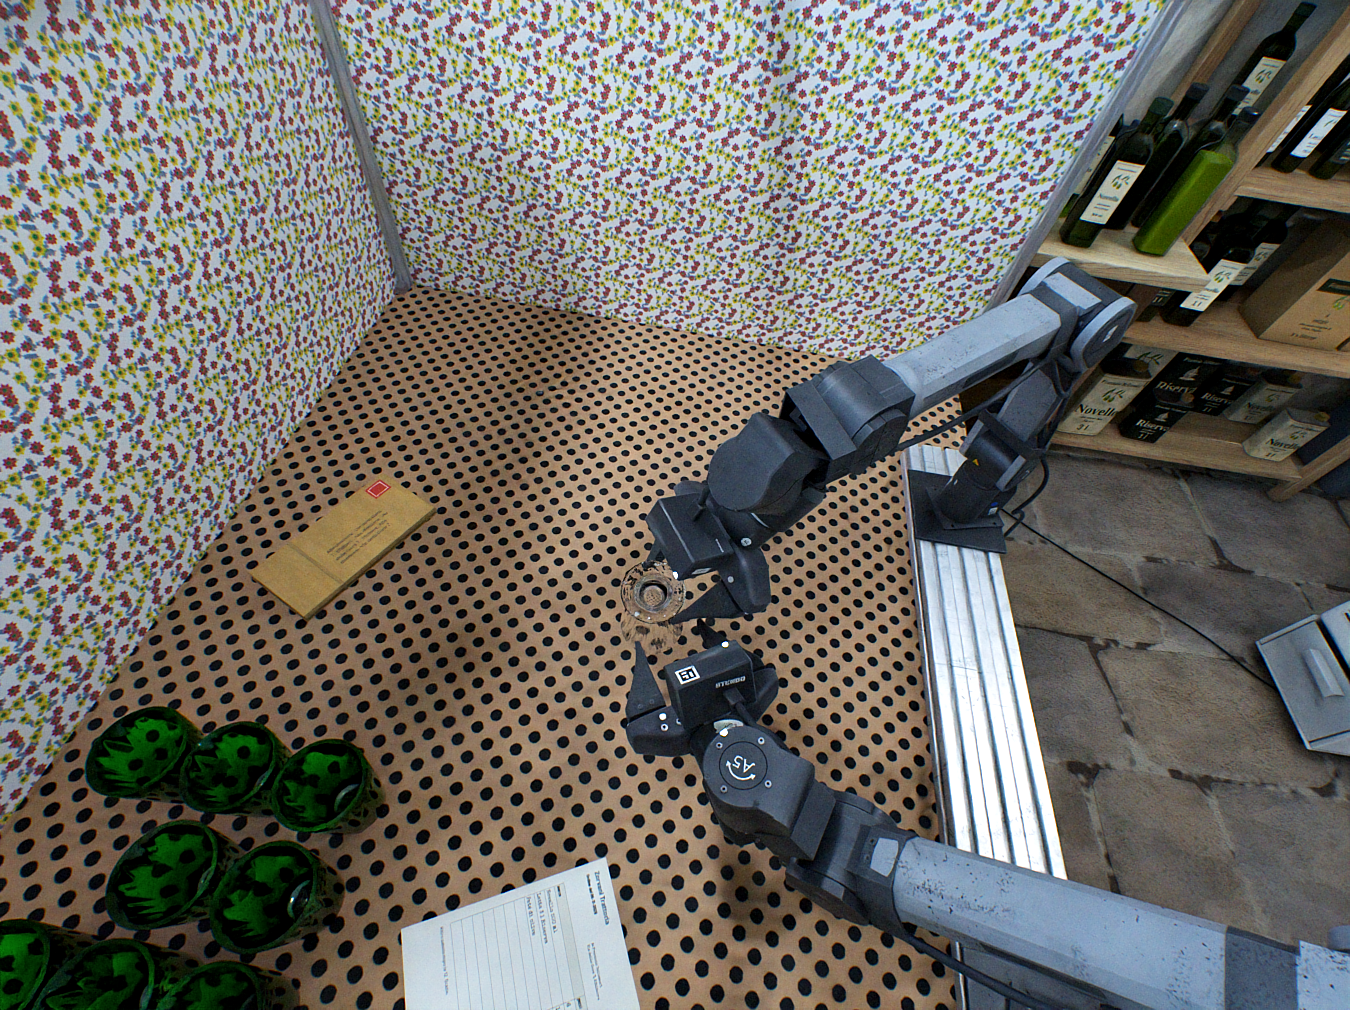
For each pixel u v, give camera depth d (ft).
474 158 3.217
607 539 2.899
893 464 3.373
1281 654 5.246
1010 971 1.903
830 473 1.530
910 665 2.659
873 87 2.708
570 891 2.044
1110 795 4.697
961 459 3.259
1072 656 5.391
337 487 2.930
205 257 2.400
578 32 2.702
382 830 2.100
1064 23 2.442
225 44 2.325
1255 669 5.492
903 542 3.057
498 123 3.059
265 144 2.601
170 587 2.507
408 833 2.102
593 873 2.081
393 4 2.718
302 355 3.068
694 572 1.624
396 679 2.412
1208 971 0.914
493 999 1.861
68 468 2.014
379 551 2.695
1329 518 6.722
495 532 2.863
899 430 1.548
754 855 2.163
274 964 1.863
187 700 2.291
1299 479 6.497
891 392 1.503
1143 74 2.486
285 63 2.634
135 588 2.344
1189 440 6.677
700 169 3.096
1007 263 3.255
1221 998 0.886
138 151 2.064
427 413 3.269
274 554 2.638
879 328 3.687
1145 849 4.487
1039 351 1.764
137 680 2.317
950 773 2.268
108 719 2.226
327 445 3.076
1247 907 4.323
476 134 3.117
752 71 2.725
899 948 2.039
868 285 3.473
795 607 2.777
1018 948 1.083
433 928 1.948
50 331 1.888
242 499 2.827
